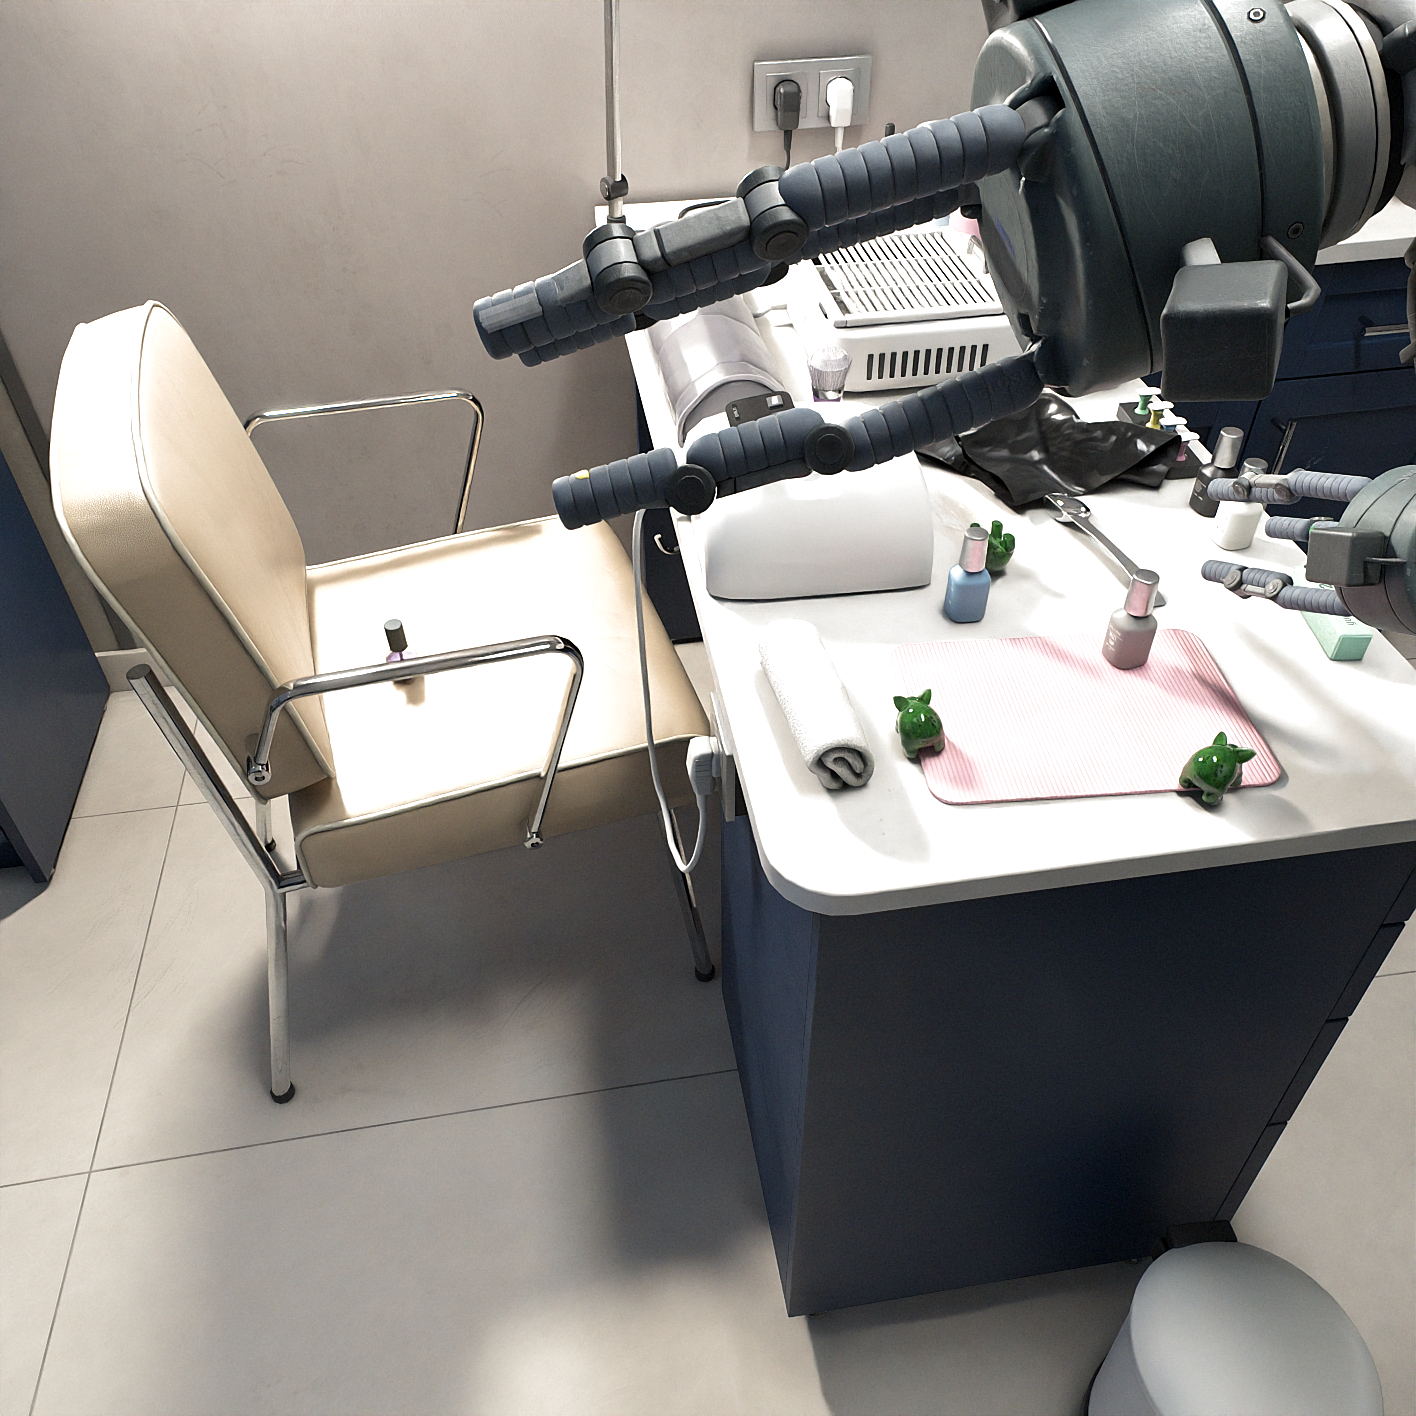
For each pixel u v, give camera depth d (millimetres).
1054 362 344
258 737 1090
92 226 1604
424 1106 1490
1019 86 312
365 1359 1276
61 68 1484
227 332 1720
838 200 301
